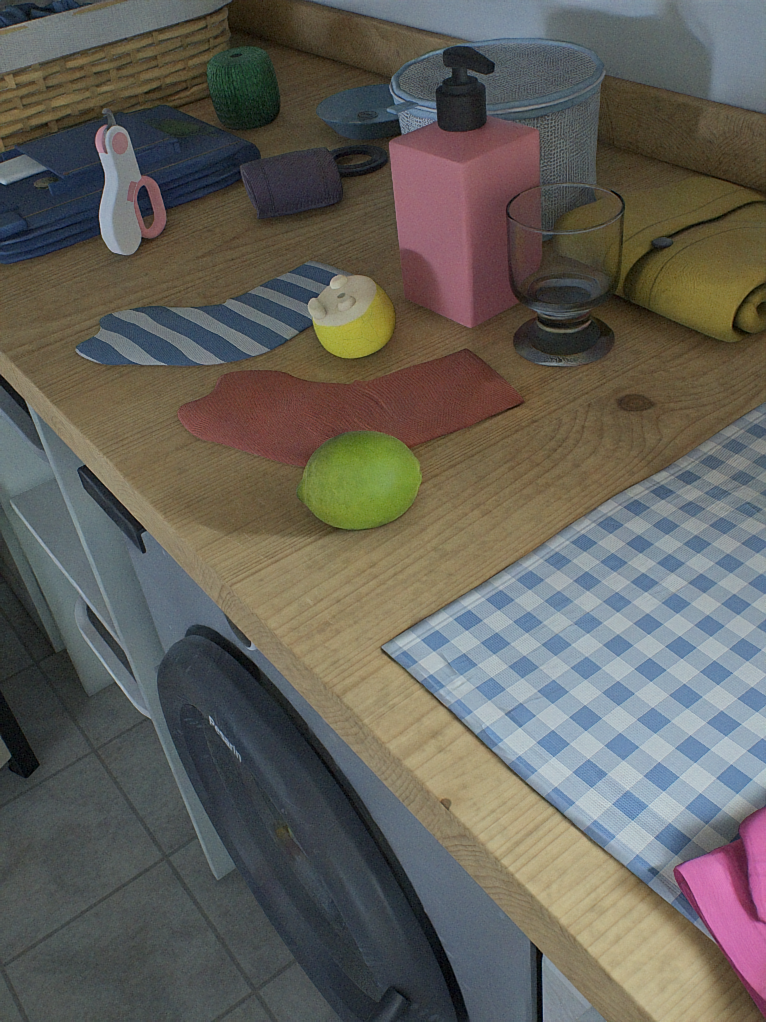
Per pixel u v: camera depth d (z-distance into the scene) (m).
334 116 1.113
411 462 0.566
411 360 0.726
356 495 0.551
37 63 1.097
